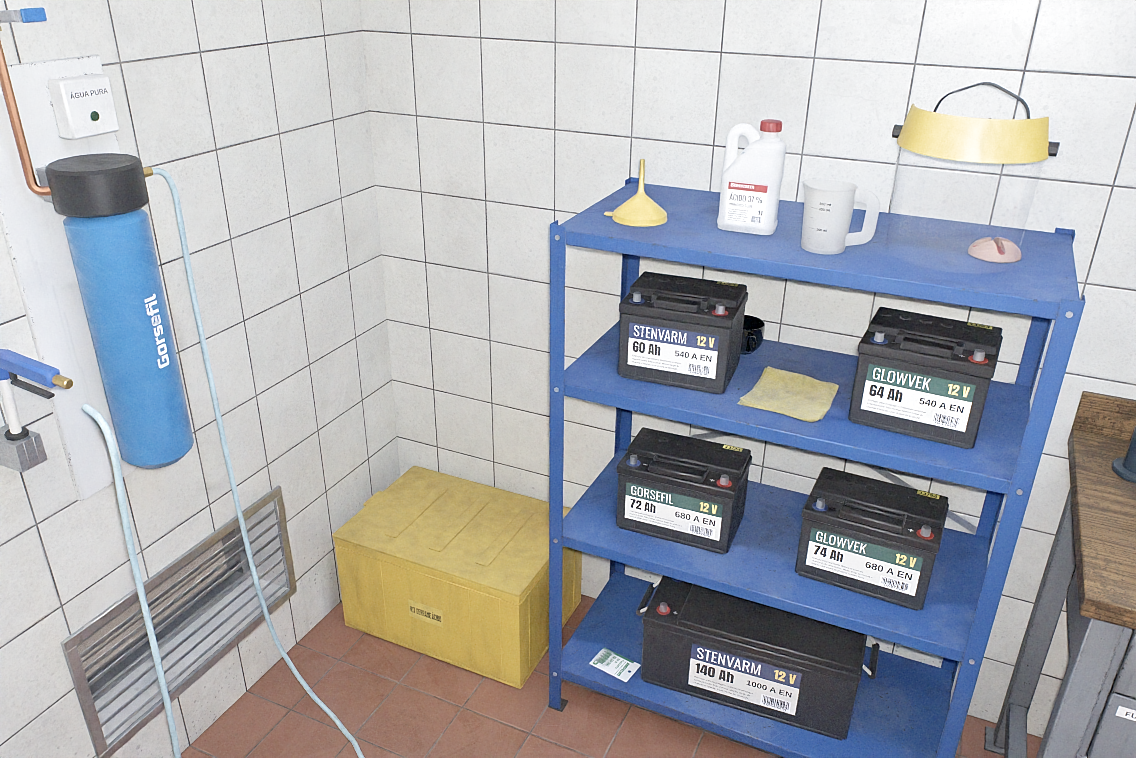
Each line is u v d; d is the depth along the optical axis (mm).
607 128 2126
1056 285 1522
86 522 1827
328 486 2558
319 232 2305
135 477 1918
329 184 2304
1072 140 1734
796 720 2131
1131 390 1870
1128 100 1671
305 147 2195
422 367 2674
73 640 1843
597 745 2255
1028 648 2108
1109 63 1660
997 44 1723
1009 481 1602
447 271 2493
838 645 2070
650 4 1968
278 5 2024
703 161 2060
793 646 2065
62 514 1771
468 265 2455
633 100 2072
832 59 1857
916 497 1924
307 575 2550
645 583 2607
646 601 2276
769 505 2230
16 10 1416
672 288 1918
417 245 2501
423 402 2729
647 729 2302
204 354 1888
